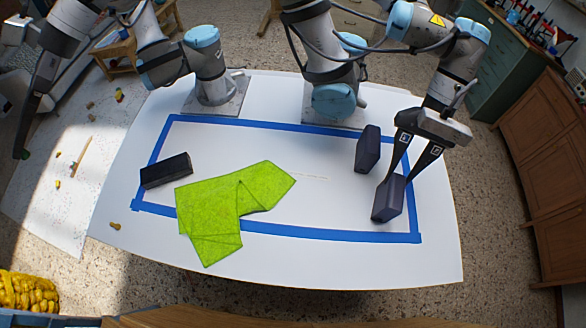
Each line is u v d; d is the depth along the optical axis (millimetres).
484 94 1429
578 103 661
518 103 1210
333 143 555
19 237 872
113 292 860
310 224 449
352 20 1792
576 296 599
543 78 918
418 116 292
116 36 1424
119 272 924
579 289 596
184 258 398
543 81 922
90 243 977
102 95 1608
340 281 391
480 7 1286
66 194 1106
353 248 425
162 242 410
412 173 392
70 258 902
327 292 967
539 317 733
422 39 245
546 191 916
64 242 939
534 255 985
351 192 489
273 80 667
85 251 946
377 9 1645
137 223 424
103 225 411
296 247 424
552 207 841
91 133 1383
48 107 1273
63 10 132
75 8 141
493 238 1085
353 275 397
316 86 395
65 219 1017
